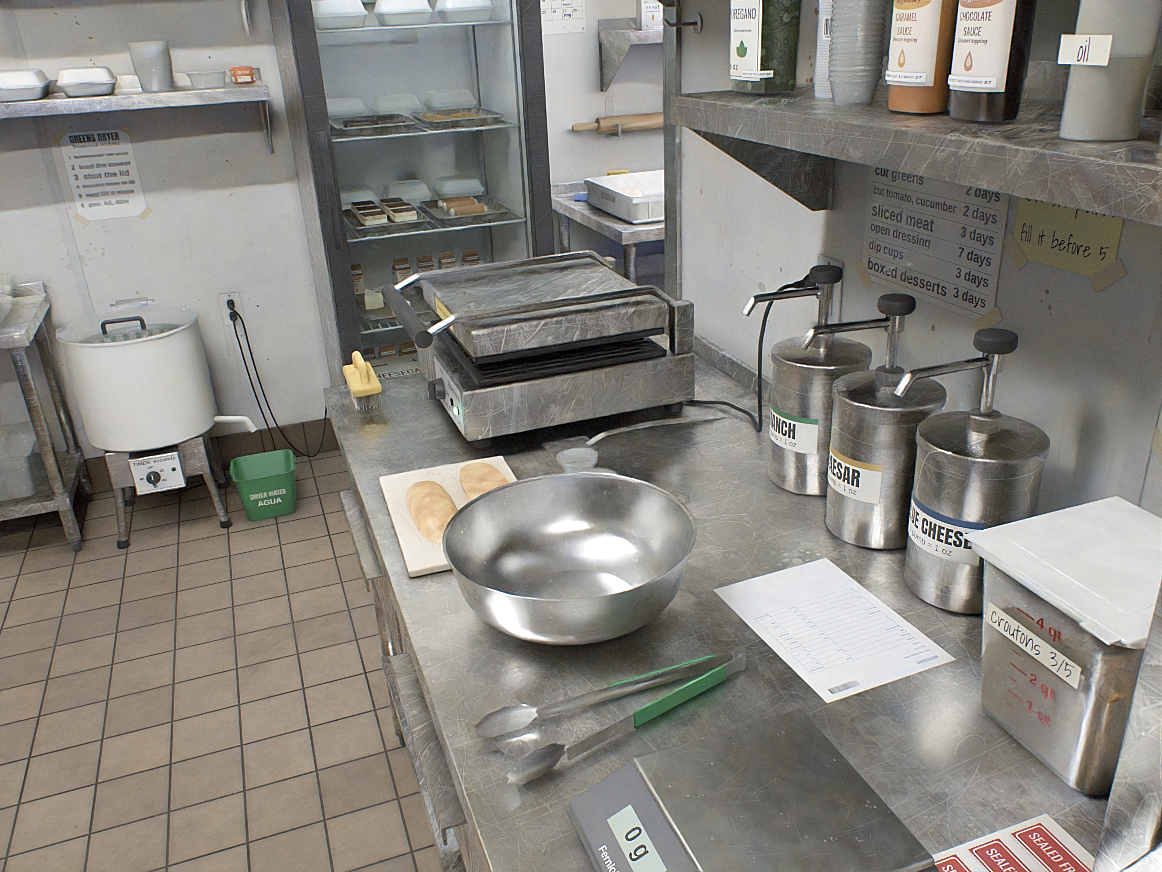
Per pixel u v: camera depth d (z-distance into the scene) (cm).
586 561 125.8
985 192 120.0
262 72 324.2
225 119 325.6
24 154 309.7
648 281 377.8
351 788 214.5
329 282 289.4
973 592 111.5
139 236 330.1
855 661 106.1
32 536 328.7
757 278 177.3
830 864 75.0
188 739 231.7
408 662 120.2
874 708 99.2
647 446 160.1
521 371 160.5
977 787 88.8
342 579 294.3
